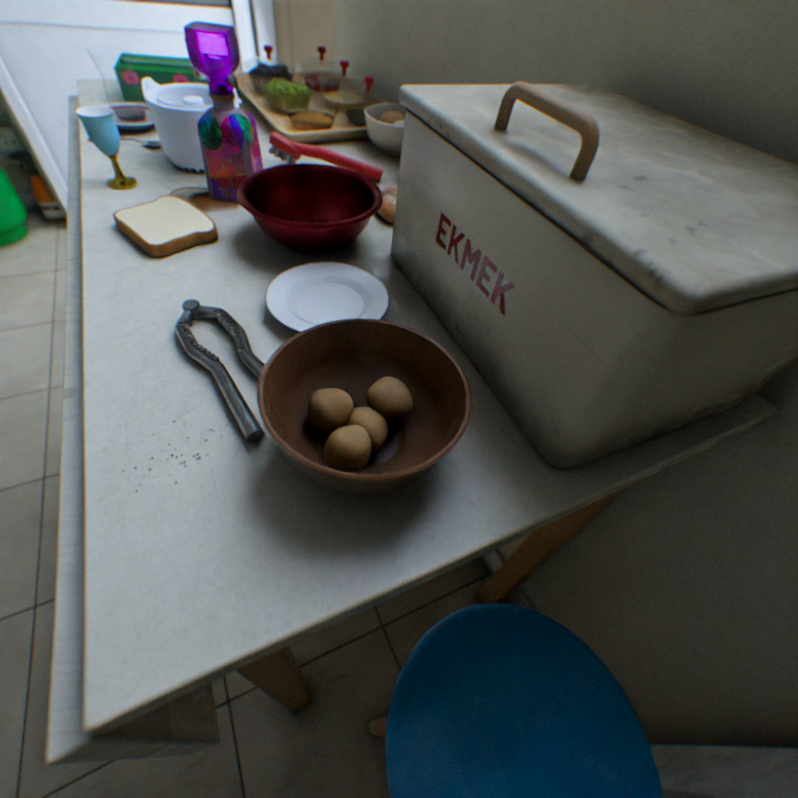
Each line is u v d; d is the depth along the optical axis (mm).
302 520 272
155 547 252
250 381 346
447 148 330
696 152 314
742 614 480
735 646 499
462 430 255
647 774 446
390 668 862
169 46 1554
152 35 1515
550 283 264
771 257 212
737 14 350
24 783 714
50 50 1438
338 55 1030
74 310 420
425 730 451
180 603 234
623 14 425
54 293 1530
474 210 318
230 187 527
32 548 951
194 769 739
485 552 284
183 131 543
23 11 1356
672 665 592
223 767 743
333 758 763
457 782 427
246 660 226
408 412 304
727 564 479
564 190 245
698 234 222
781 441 398
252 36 1706
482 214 310
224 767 743
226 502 275
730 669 513
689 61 386
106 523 259
